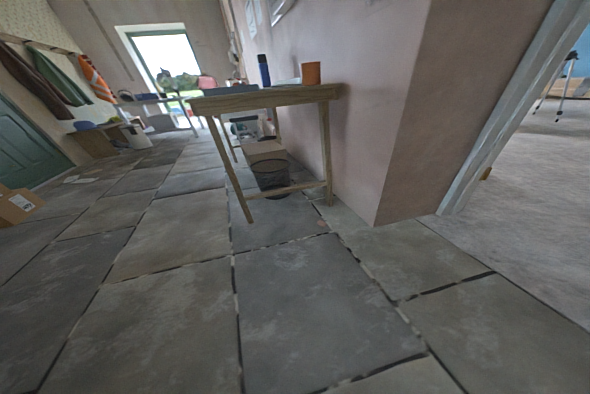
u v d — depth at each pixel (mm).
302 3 959
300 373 542
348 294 726
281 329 643
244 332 645
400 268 801
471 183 905
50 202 1661
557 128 2149
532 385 482
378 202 900
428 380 507
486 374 506
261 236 1048
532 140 1905
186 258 957
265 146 1763
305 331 631
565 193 1133
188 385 541
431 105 630
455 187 924
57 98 2377
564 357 521
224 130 1828
